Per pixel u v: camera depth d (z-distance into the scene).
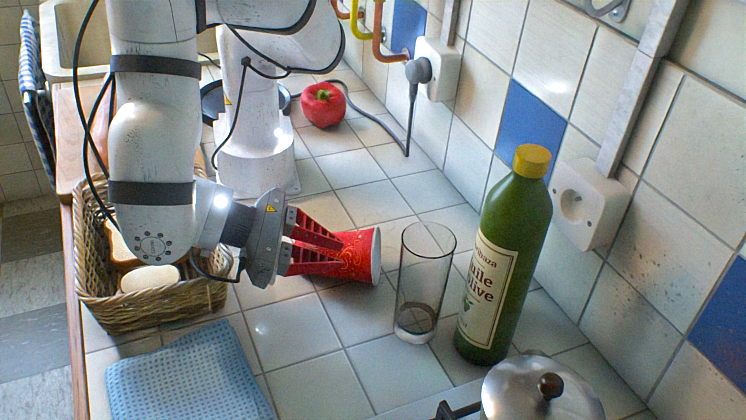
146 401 0.648
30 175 2.222
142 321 0.719
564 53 0.694
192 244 0.645
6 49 1.941
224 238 0.681
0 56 1.946
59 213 2.216
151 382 0.666
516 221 0.581
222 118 0.981
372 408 0.669
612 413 0.684
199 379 0.674
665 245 0.616
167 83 0.575
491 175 0.887
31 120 1.272
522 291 0.646
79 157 0.969
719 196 0.548
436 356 0.730
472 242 0.897
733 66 0.519
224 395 0.658
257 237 0.676
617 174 0.657
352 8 1.068
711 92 0.535
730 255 0.551
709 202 0.559
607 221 0.656
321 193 0.967
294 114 1.155
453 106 0.948
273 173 0.929
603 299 0.719
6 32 1.912
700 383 0.613
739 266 0.545
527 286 0.649
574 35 0.673
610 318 0.715
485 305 0.658
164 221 0.595
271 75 0.864
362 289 0.809
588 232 0.665
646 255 0.643
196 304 0.732
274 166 0.922
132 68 0.554
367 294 0.802
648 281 0.648
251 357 0.713
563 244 0.767
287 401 0.670
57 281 1.958
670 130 0.582
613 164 0.646
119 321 0.701
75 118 1.058
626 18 0.613
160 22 0.546
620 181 0.655
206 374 0.679
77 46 0.597
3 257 2.027
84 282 0.688
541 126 0.758
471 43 0.865
